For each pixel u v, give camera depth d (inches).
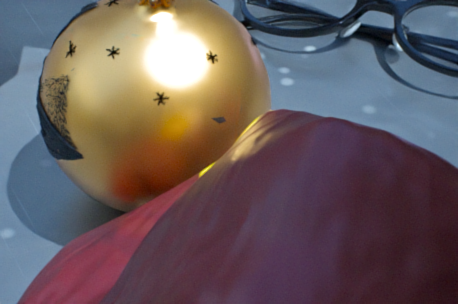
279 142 9.25
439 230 8.83
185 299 8.77
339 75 17.80
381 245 8.62
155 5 13.30
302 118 9.61
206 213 9.45
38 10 19.11
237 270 8.67
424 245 8.74
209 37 13.44
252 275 8.56
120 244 12.11
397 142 9.03
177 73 13.06
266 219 8.83
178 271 9.15
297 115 9.81
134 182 13.41
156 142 13.08
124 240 12.13
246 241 8.84
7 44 18.22
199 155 13.29
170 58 13.11
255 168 9.26
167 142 13.09
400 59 18.24
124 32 13.28
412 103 17.25
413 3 18.10
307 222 8.67
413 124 16.82
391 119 16.90
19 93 17.13
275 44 18.46
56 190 15.32
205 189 9.75
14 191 15.27
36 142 16.16
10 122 16.53
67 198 15.20
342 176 8.78
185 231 9.55
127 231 12.27
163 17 13.40
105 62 13.15
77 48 13.45
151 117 13.01
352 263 8.52
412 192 8.86
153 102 12.99
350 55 18.28
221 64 13.34
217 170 9.83
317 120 9.12
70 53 13.47
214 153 13.40
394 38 18.56
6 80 17.40
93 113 13.15
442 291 8.68
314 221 8.67
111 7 13.72
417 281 8.60
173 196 12.37
